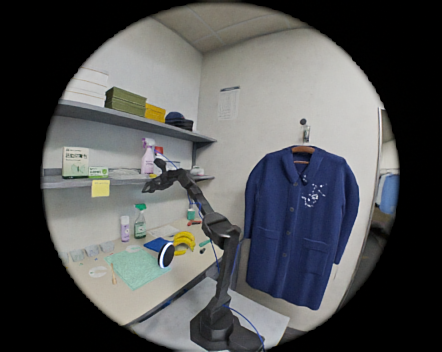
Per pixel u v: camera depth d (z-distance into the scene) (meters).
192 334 0.494
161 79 1.169
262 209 1.017
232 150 1.364
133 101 0.767
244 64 1.266
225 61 1.365
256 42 1.194
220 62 1.395
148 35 0.994
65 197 0.749
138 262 0.799
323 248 0.820
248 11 0.911
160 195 1.312
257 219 1.036
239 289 1.372
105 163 0.923
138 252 0.893
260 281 1.039
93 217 0.889
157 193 1.284
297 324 1.078
